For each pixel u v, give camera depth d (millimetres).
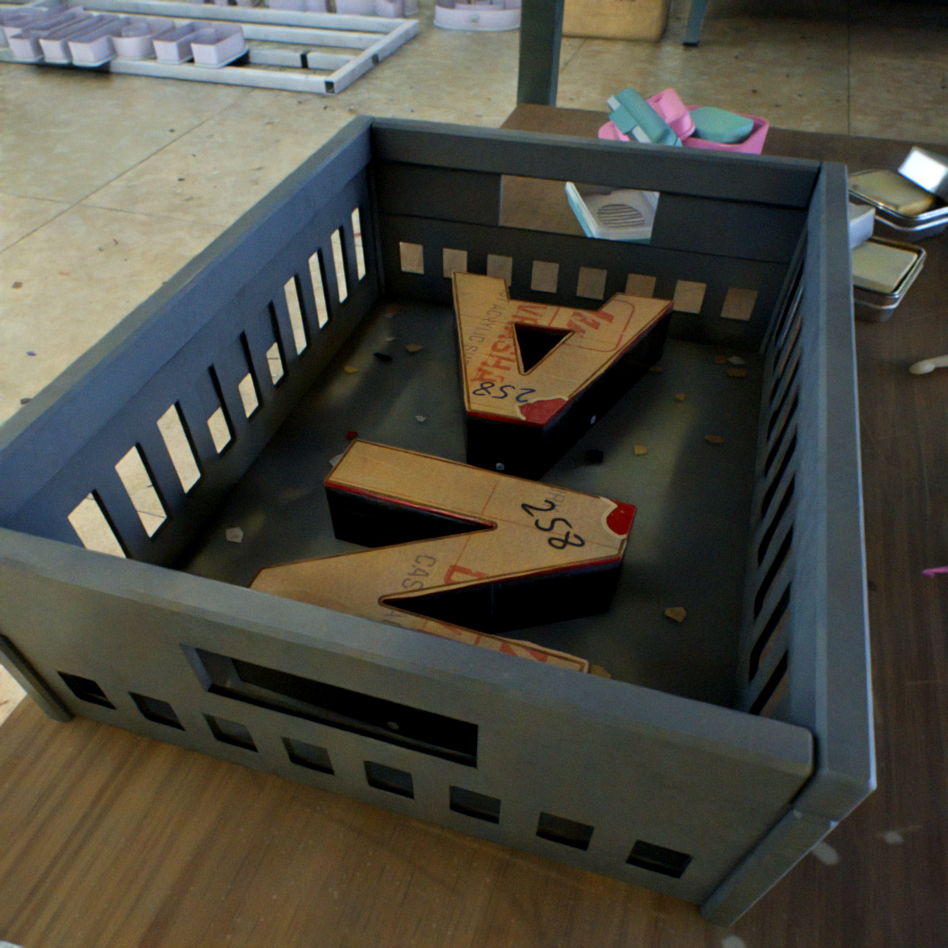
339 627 201
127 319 306
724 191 420
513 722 197
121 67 1597
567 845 270
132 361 300
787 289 452
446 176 467
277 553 378
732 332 486
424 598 310
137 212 1152
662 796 209
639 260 470
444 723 287
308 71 1601
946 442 436
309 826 290
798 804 185
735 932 262
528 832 262
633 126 544
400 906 270
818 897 270
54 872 279
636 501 399
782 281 453
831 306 305
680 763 186
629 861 263
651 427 440
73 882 277
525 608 332
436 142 448
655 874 255
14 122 1419
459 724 283
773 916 266
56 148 1329
